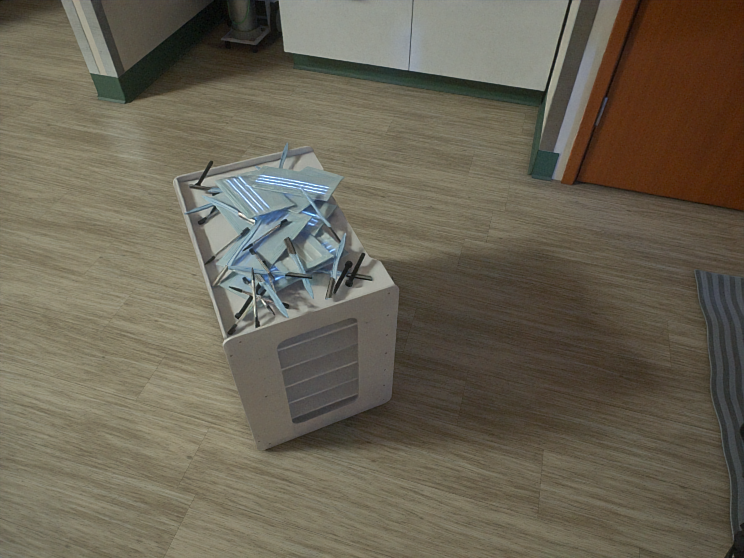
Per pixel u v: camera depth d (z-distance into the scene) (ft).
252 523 3.512
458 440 3.912
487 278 4.972
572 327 4.607
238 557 3.376
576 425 4.002
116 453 3.815
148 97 7.014
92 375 4.235
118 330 4.528
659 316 4.699
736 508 3.580
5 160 6.076
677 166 5.461
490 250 5.215
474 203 5.679
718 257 5.190
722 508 3.613
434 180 5.930
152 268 5.003
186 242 5.237
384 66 6.943
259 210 3.394
